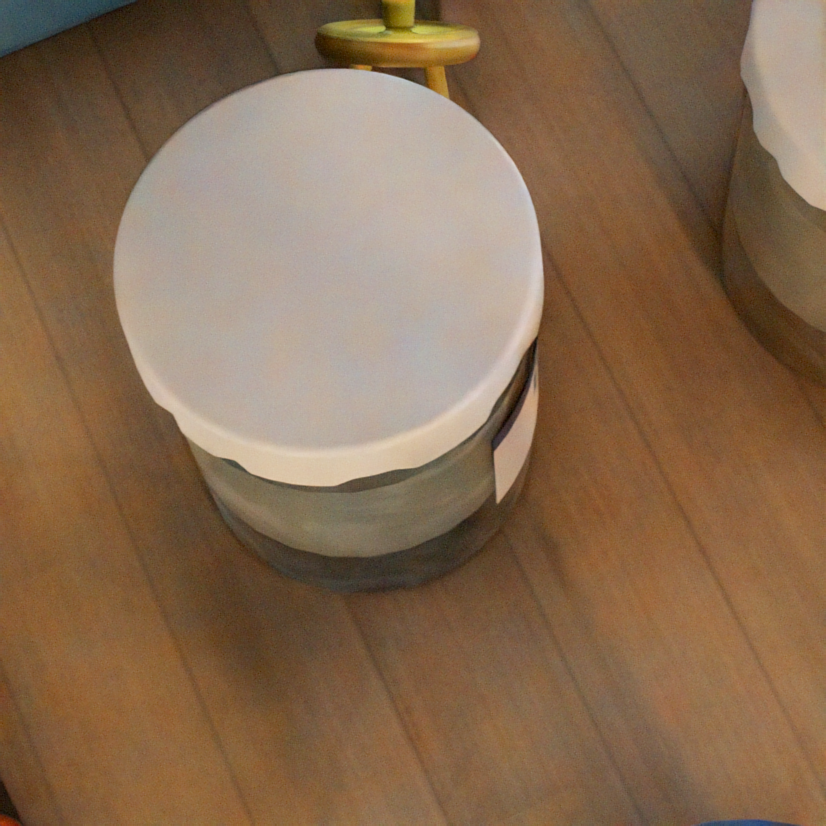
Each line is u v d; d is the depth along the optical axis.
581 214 0.562
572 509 0.534
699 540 0.529
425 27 0.570
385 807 0.511
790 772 0.508
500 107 0.574
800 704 0.514
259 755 0.517
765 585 0.524
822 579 0.524
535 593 0.527
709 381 0.544
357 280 0.435
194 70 0.583
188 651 0.527
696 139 0.567
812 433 0.537
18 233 0.570
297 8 0.588
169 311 0.435
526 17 0.583
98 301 0.561
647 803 0.508
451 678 0.521
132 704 0.523
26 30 0.556
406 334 0.430
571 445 0.540
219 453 0.439
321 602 0.530
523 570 0.529
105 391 0.552
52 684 0.526
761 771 0.509
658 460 0.537
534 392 0.489
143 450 0.546
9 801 0.517
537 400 0.509
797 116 0.442
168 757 0.518
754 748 0.511
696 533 0.530
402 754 0.515
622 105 0.572
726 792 0.507
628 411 0.542
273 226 0.440
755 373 0.544
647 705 0.516
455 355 0.428
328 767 0.515
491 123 0.572
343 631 0.527
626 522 0.532
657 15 0.581
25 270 0.566
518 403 0.465
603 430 0.541
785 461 0.535
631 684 0.518
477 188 0.441
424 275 0.435
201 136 0.449
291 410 0.426
